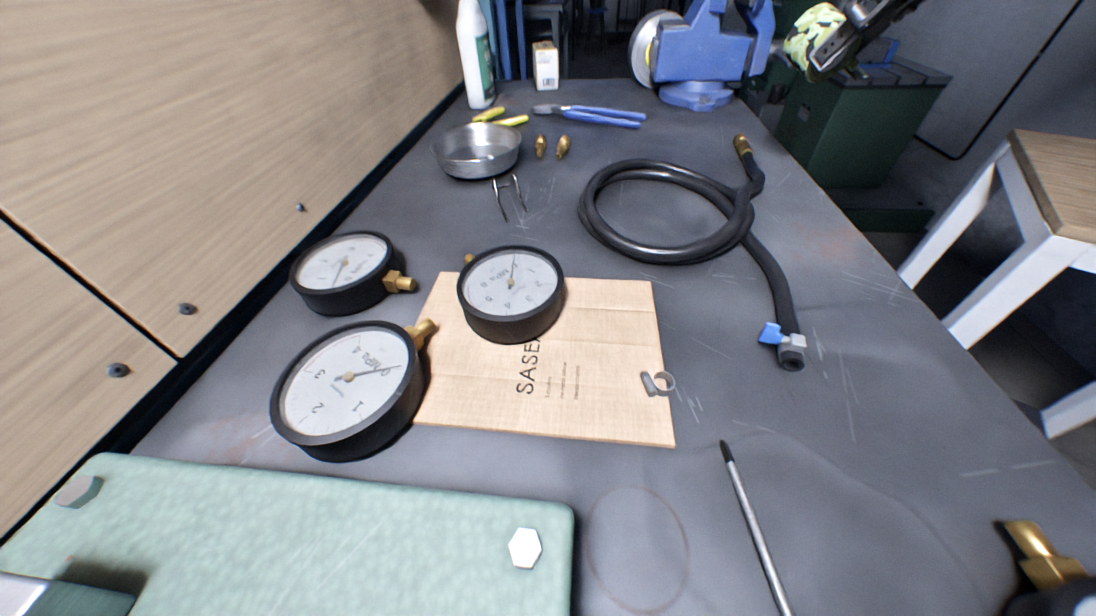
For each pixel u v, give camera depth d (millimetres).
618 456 248
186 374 317
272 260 379
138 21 260
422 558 144
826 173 1811
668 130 670
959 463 237
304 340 335
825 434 254
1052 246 480
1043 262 493
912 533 210
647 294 354
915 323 322
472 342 319
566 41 3359
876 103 1584
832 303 343
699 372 294
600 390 280
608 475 240
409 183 555
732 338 318
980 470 233
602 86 892
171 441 269
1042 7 1366
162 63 275
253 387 300
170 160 283
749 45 699
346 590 137
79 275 238
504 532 149
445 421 266
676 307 347
